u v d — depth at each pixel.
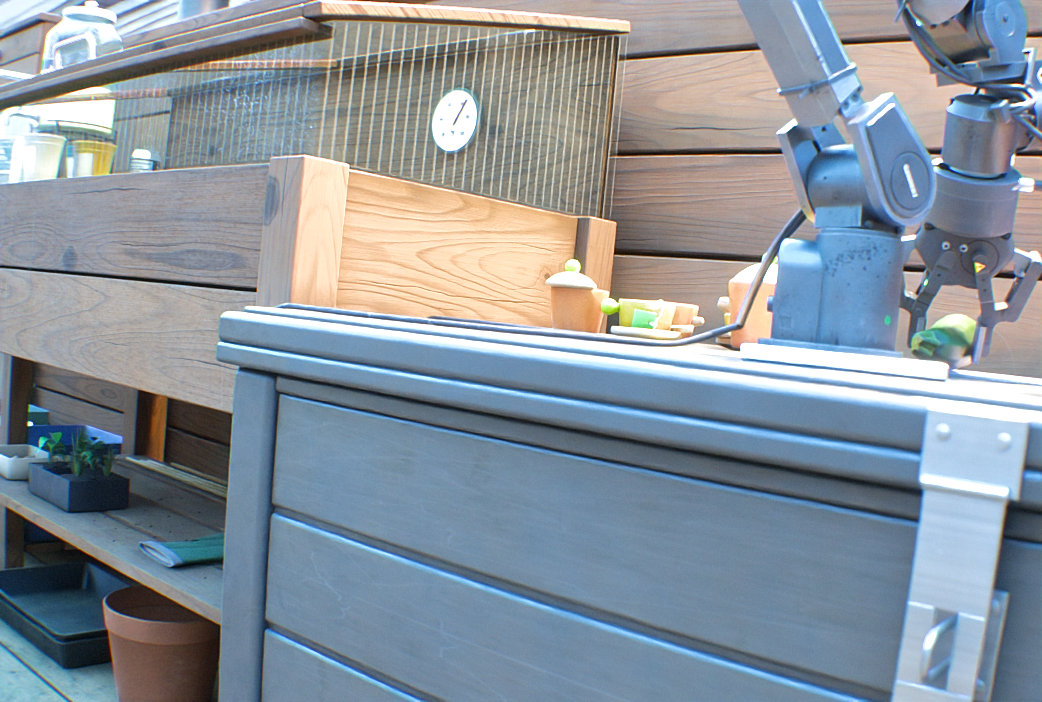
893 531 0.542
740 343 0.964
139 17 7.094
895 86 1.229
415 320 0.789
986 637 0.501
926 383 0.587
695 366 0.617
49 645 1.569
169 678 1.391
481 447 0.733
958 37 0.753
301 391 0.858
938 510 0.497
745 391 0.578
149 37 2.345
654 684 0.636
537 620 0.697
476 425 0.731
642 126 1.467
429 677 0.761
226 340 0.904
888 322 0.702
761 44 0.682
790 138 0.725
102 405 2.609
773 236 1.333
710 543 0.614
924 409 0.513
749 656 0.601
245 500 0.900
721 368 0.606
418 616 0.770
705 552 0.616
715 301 1.386
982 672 0.501
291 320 0.846
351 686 0.818
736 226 1.368
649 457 0.638
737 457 0.584
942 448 0.501
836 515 0.564
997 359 1.145
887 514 0.547
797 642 0.575
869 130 0.664
